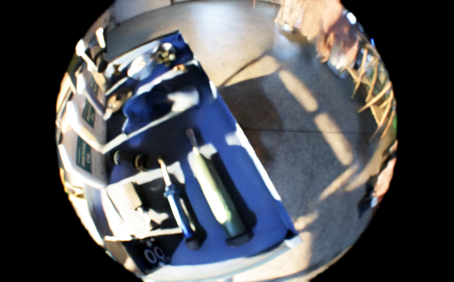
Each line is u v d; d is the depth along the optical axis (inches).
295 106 60.30
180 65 19.76
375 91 62.80
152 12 161.82
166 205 11.64
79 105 9.08
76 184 37.83
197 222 11.05
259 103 60.48
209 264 8.88
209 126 15.61
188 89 16.41
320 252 29.64
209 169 11.84
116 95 17.75
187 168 13.45
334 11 20.23
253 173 13.29
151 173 13.03
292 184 44.72
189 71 19.91
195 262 8.92
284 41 90.74
